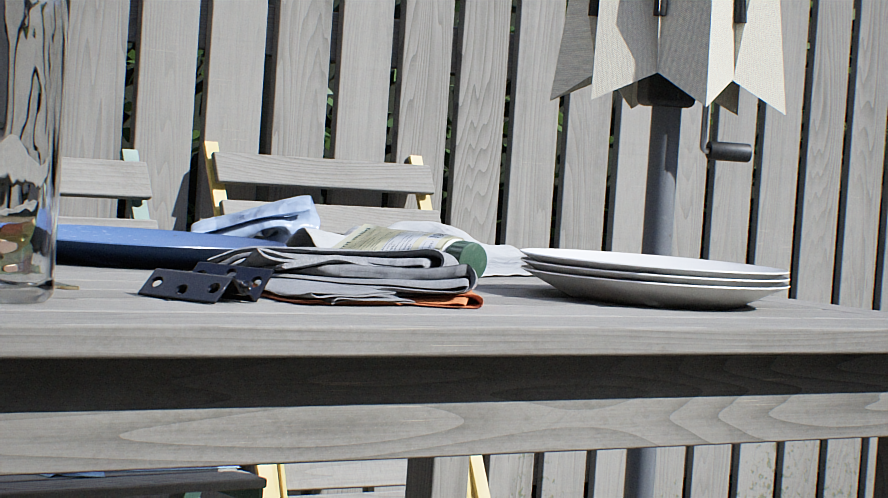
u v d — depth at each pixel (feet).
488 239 10.735
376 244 5.524
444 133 10.508
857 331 4.649
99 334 3.462
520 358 4.187
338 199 10.161
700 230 11.625
